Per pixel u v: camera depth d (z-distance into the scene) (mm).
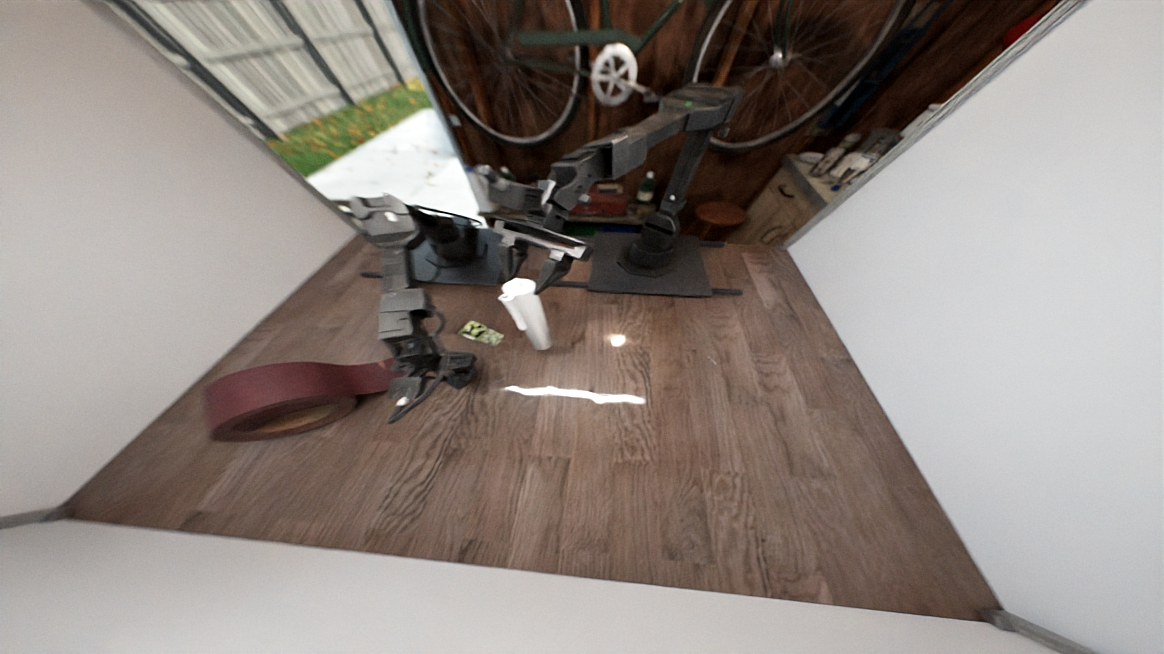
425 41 870
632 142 281
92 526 412
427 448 486
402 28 963
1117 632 281
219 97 3273
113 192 455
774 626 311
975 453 395
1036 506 339
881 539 401
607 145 279
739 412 521
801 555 391
